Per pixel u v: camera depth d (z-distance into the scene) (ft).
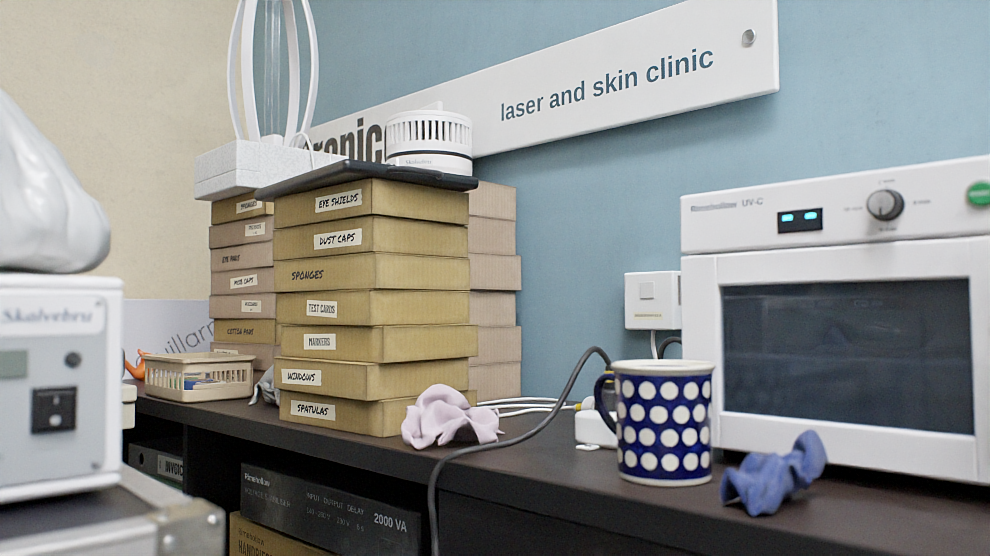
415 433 2.529
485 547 2.204
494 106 4.258
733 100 3.221
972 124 2.654
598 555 1.911
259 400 3.942
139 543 1.284
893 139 2.840
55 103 5.446
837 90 2.994
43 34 5.404
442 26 4.758
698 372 1.959
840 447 1.955
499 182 4.350
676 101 3.410
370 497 2.910
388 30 5.170
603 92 3.708
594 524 1.907
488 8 4.459
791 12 3.137
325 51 5.744
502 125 4.208
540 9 4.158
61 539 1.224
